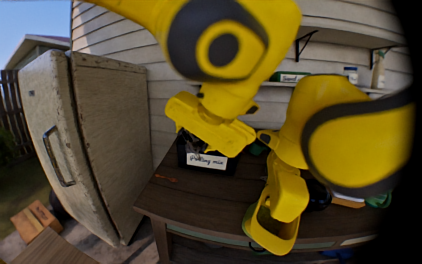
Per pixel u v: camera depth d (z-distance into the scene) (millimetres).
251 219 186
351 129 55
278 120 669
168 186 432
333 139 67
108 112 534
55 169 340
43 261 163
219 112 176
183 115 257
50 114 358
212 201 353
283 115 655
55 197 761
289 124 178
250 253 456
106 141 524
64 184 362
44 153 506
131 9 141
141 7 143
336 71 476
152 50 874
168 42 93
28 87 420
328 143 71
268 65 117
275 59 112
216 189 403
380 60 266
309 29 389
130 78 683
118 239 544
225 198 359
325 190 217
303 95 149
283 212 139
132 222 698
